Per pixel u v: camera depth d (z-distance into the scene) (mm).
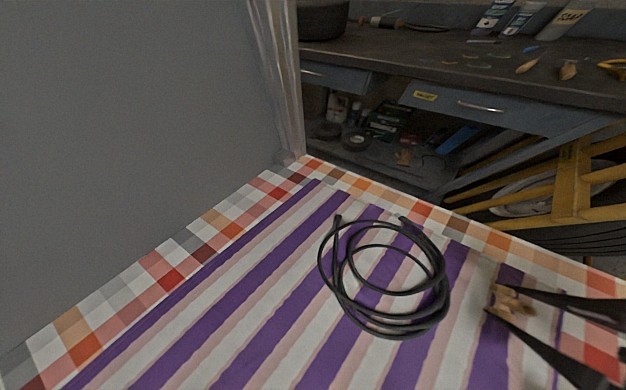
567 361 130
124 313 214
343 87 730
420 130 1266
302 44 683
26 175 117
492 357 178
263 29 146
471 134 965
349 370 177
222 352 189
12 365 190
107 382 179
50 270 170
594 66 472
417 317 195
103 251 199
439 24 748
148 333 201
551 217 488
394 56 571
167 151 176
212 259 248
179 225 267
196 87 157
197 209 273
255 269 238
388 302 210
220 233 272
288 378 176
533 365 174
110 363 187
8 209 121
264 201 304
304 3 583
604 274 219
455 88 534
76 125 118
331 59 635
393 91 1123
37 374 185
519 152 604
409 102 643
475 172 770
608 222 505
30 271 157
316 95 1484
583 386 115
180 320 207
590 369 118
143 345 195
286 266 239
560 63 471
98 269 211
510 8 626
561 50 547
